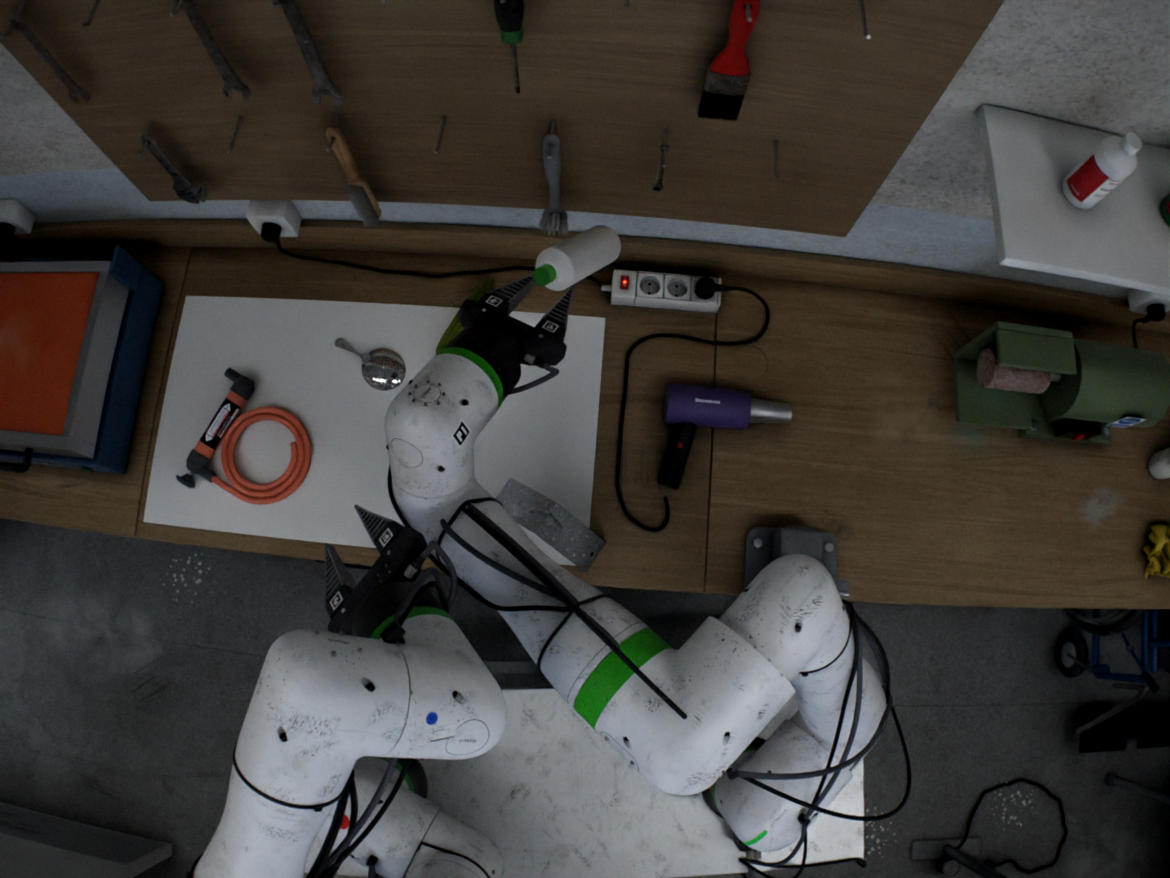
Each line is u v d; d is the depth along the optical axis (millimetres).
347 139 1112
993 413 1363
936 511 1400
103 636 2199
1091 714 2042
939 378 1455
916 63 840
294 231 1372
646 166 1144
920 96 900
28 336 1256
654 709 749
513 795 1253
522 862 1228
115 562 2250
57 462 1316
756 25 820
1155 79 786
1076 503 1404
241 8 818
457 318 1430
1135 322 1372
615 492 1403
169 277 1490
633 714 754
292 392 1437
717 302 1439
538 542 1382
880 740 2160
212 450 1386
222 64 874
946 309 1486
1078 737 2153
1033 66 822
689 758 730
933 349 1467
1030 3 722
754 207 1233
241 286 1485
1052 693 2184
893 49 823
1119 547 1385
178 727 2146
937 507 1401
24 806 2069
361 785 1043
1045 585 1370
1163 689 2180
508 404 1435
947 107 936
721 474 1412
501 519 917
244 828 591
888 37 805
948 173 1089
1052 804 2108
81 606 2218
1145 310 1337
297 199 1302
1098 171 804
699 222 1336
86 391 1251
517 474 1408
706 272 1489
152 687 2170
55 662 2176
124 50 878
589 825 1243
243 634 2212
